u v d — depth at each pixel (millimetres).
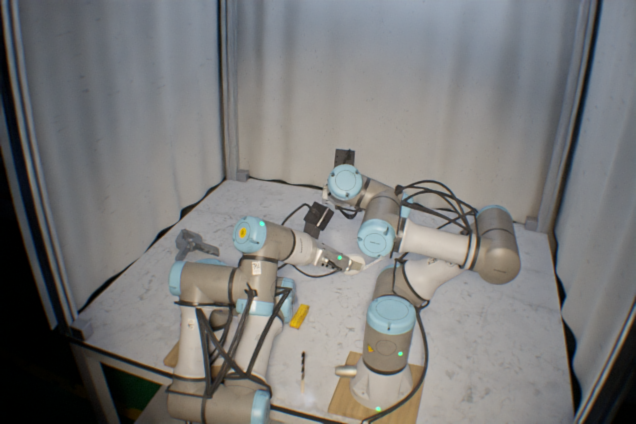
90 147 1142
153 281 1307
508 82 1498
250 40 1680
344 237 1554
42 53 927
